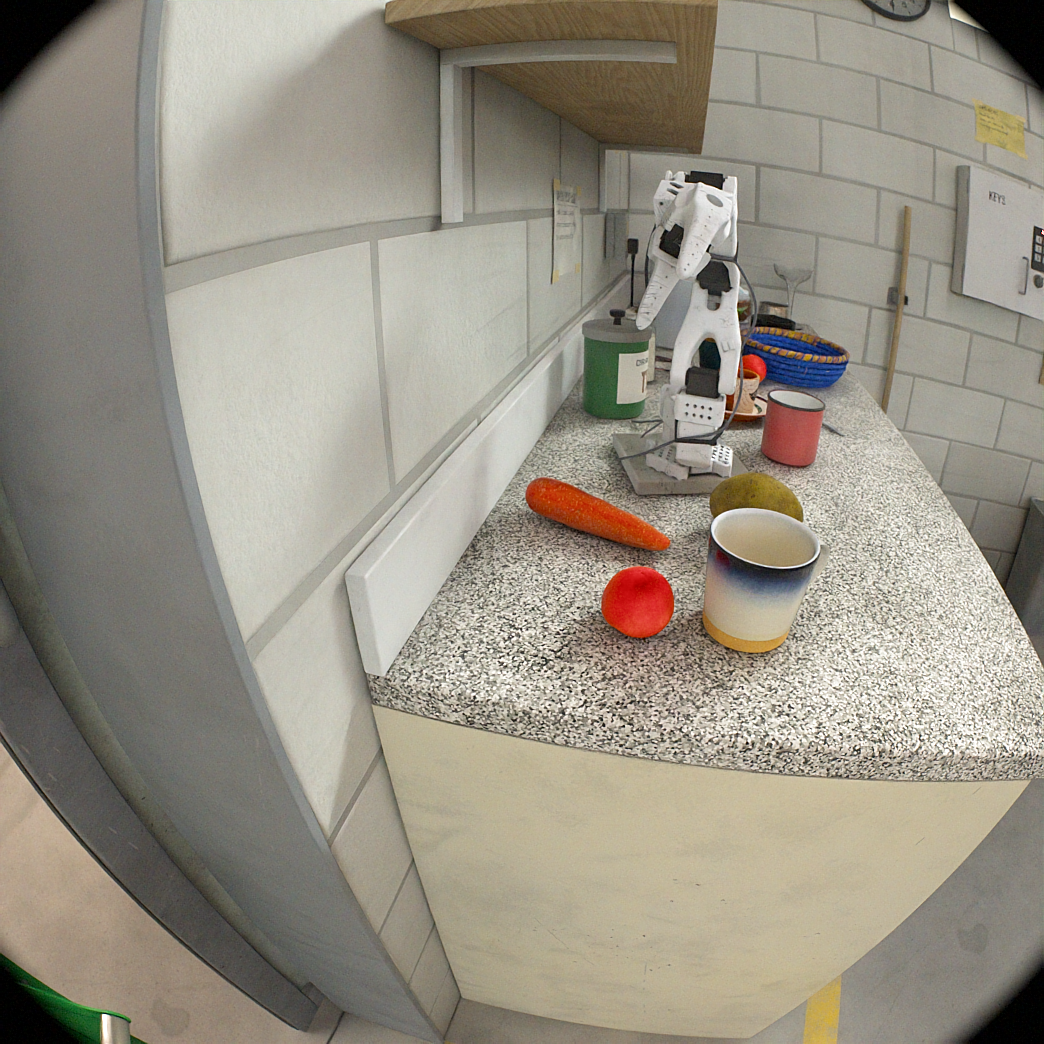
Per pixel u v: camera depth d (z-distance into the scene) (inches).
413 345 18.18
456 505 21.58
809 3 45.36
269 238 10.62
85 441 9.65
